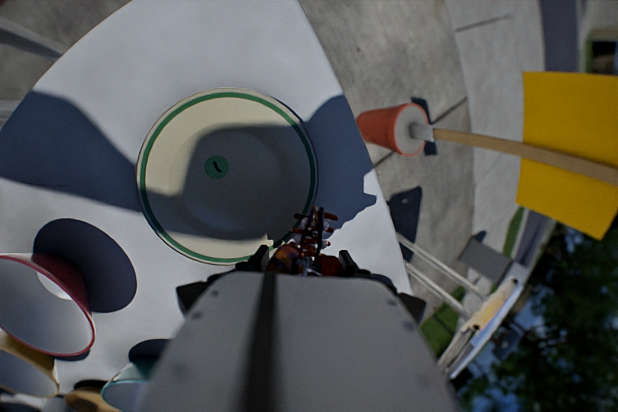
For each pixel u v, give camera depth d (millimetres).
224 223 199
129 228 166
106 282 169
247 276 106
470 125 1481
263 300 73
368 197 281
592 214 309
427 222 1670
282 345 55
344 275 155
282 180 208
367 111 979
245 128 172
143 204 150
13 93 307
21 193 97
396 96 1076
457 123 1394
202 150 165
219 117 157
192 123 149
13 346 82
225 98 151
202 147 164
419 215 1577
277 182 207
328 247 285
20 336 84
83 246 146
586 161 272
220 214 194
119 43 105
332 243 285
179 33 125
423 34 980
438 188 1565
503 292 494
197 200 179
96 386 192
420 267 1927
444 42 1061
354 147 242
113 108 124
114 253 165
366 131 953
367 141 1029
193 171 168
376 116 872
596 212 297
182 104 137
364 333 64
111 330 187
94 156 129
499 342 2174
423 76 1099
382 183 1274
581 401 2082
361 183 267
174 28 121
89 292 161
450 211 1793
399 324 71
